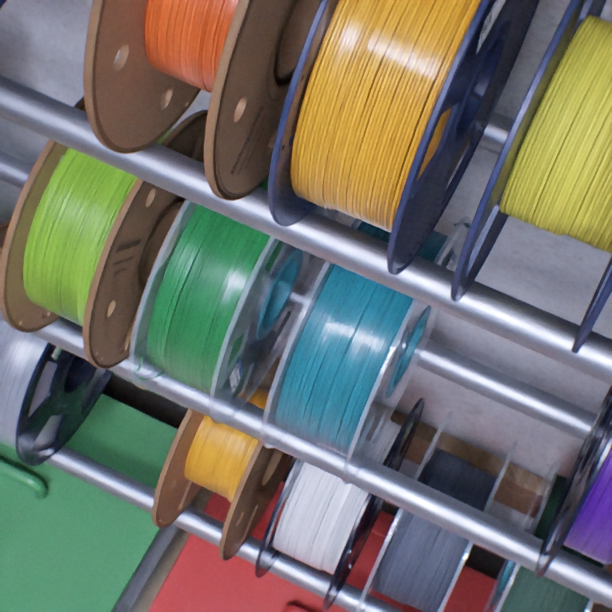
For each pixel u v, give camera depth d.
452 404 1.248
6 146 1.237
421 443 1.298
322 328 0.810
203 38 0.628
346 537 1.064
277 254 0.851
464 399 1.229
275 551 1.191
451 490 1.067
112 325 0.894
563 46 0.570
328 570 1.103
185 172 0.713
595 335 0.676
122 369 0.967
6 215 1.358
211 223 0.831
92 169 0.855
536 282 1.022
